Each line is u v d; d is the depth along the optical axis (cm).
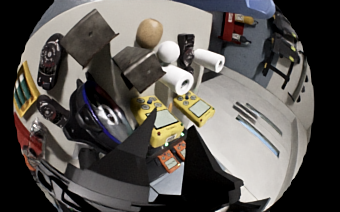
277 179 29.9
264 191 29.4
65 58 9.1
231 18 105.0
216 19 119.1
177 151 43.2
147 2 10.8
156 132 14.4
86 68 12.3
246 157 59.6
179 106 27.8
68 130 5.4
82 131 7.1
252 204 14.9
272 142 62.8
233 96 125.6
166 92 26.6
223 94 128.6
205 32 21.2
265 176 40.1
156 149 37.6
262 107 106.9
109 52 13.2
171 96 28.8
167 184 41.1
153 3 11.4
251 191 27.9
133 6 10.3
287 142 54.3
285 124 76.0
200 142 9.0
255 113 97.9
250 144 68.1
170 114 18.7
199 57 22.4
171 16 14.5
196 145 9.3
